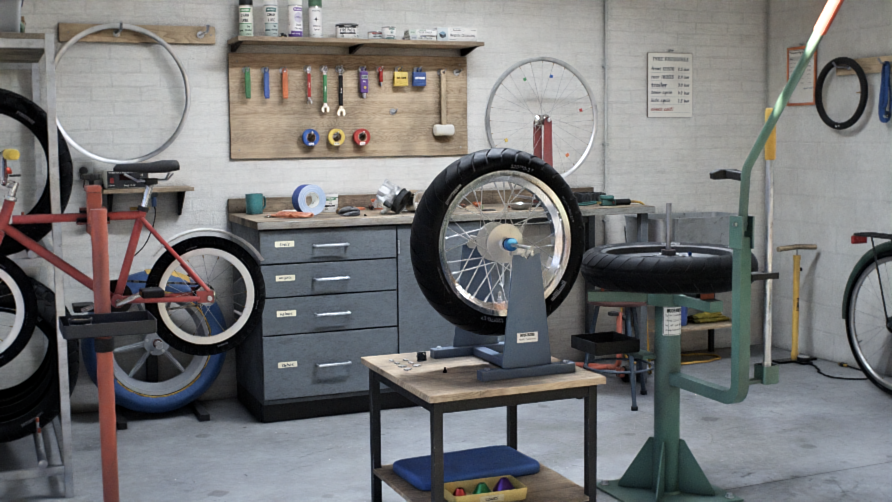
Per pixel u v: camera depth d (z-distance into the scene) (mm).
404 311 5021
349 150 5465
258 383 4889
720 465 4170
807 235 6183
